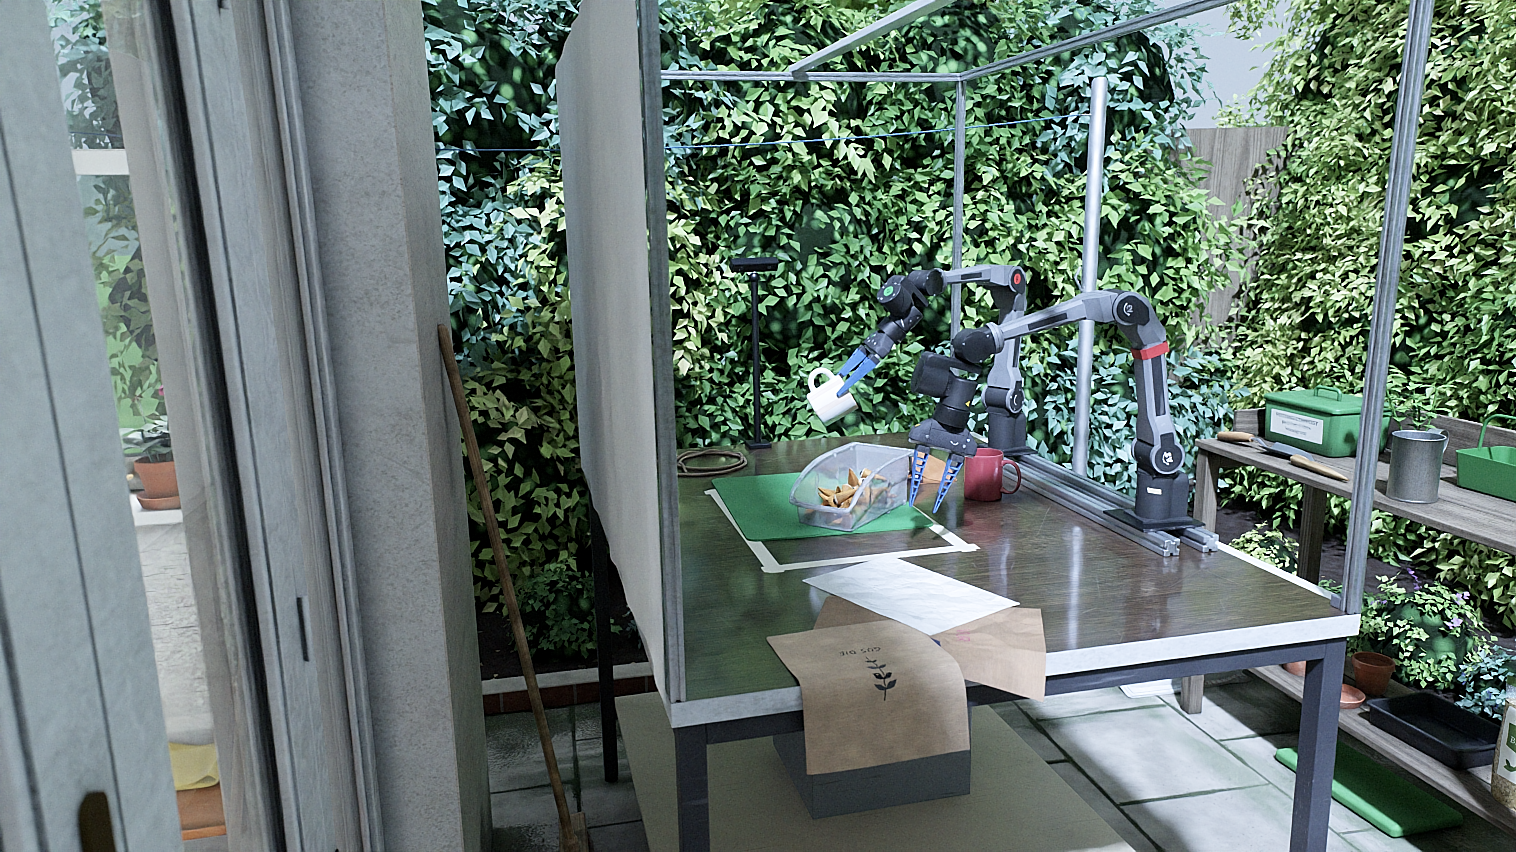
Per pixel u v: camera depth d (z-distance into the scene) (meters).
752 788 2.336
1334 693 1.579
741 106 4.011
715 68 3.756
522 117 3.777
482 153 3.834
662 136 1.158
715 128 4.041
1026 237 4.062
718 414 4.110
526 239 3.939
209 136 1.122
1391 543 4.222
